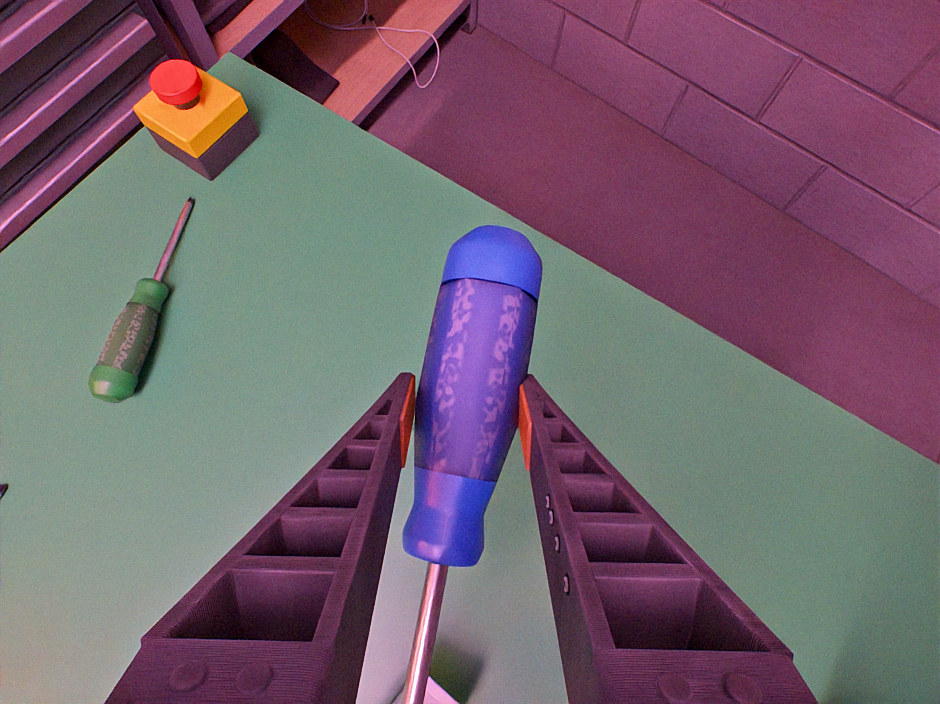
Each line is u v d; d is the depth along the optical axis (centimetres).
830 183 140.3
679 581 8.9
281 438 43.5
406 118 167.3
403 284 48.3
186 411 44.2
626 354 46.2
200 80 47.0
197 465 42.7
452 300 17.1
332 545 10.7
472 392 16.2
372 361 45.8
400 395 16.3
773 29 122.9
